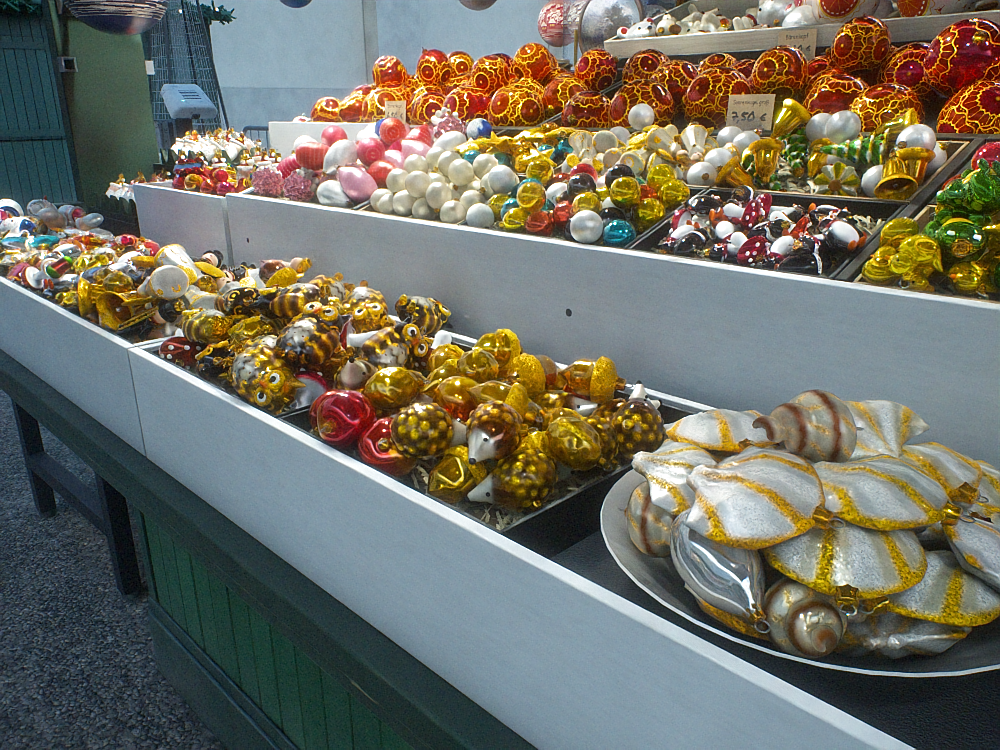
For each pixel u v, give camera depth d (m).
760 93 0.862
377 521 0.468
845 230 0.537
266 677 1.361
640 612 0.337
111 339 0.744
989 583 0.317
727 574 0.323
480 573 0.405
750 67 0.945
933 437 0.475
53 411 0.873
